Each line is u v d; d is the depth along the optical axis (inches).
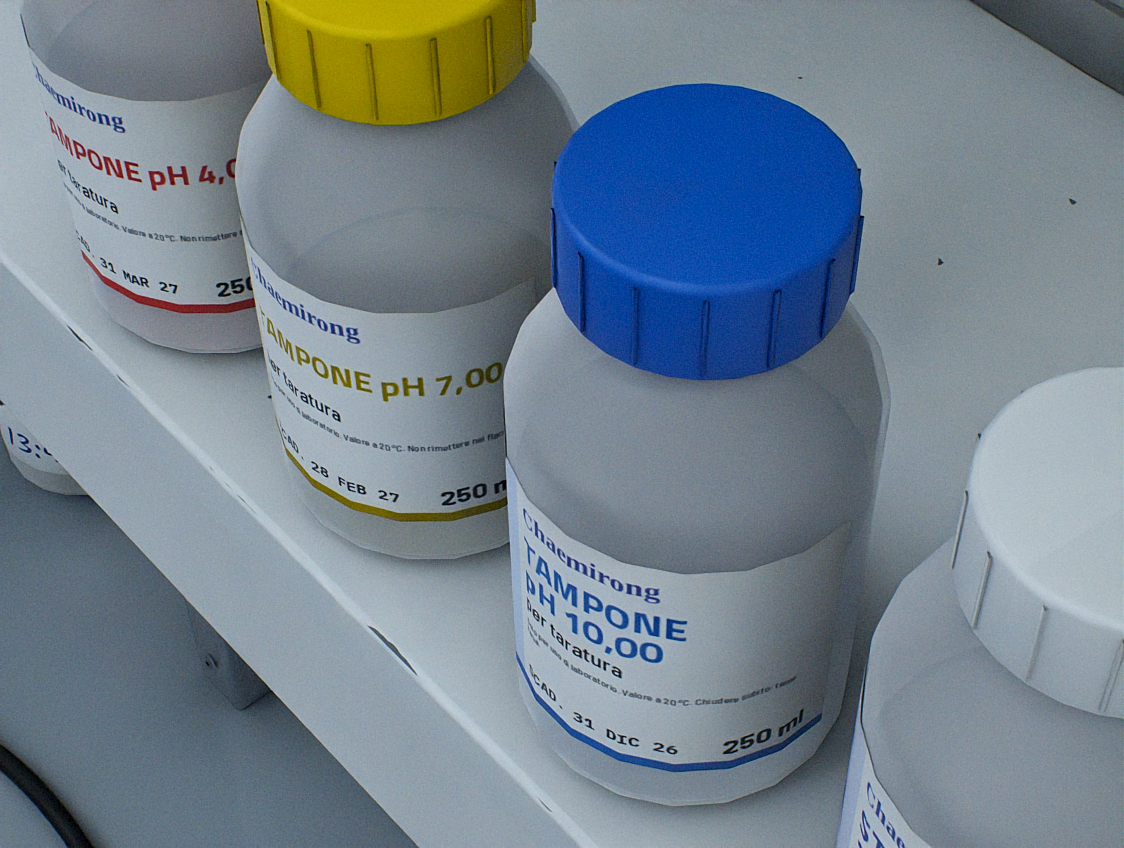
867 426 14.19
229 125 16.28
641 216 12.04
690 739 14.50
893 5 21.43
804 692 14.56
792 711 14.62
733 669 13.89
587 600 13.65
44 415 21.77
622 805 15.45
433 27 13.18
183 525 19.84
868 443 14.19
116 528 31.65
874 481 13.51
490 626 16.50
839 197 12.12
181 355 18.40
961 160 19.92
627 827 15.33
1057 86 20.59
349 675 18.22
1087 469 10.80
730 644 13.66
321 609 17.17
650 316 11.91
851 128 20.23
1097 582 10.34
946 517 17.15
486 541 16.67
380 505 16.21
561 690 14.71
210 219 16.92
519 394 14.10
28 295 19.09
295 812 28.47
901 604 12.13
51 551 31.38
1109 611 10.22
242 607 19.73
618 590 13.36
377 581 16.79
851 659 16.26
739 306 11.77
